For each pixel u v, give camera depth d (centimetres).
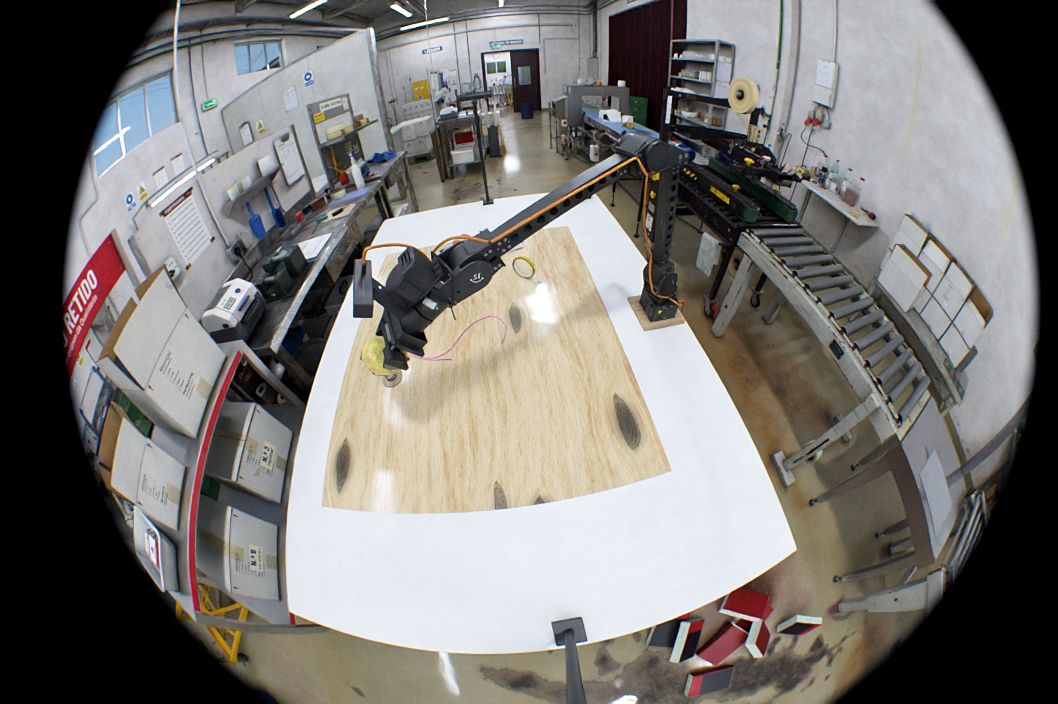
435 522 50.6
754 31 209.8
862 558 52.4
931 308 95.4
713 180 155.9
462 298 46.9
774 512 45.5
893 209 139.6
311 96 227.1
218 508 32.7
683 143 437.4
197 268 64.9
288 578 30.7
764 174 129.7
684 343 84.7
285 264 90.0
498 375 79.3
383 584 37.8
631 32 510.4
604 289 103.3
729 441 61.2
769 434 124.6
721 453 59.3
